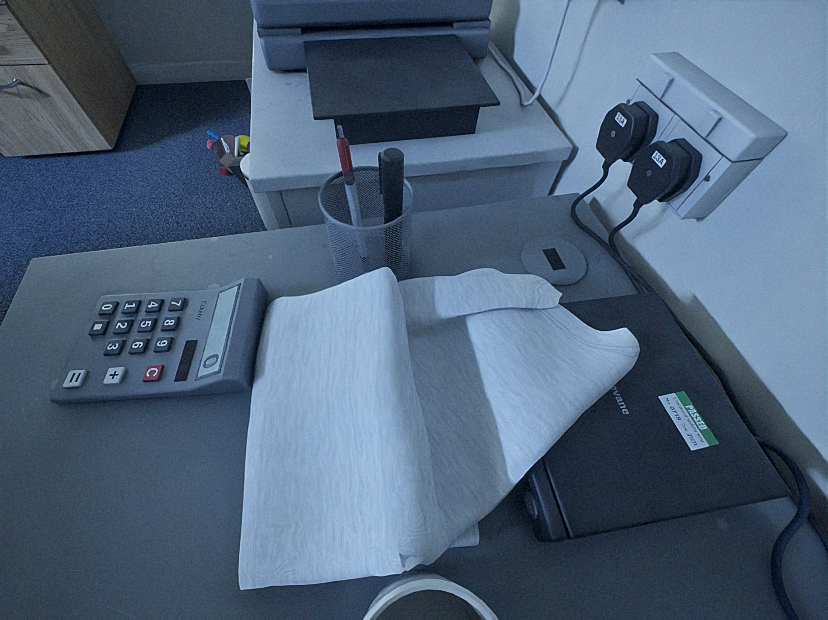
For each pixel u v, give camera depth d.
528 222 0.451
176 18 1.796
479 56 0.632
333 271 0.396
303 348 0.311
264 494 0.254
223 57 1.965
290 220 0.535
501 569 0.255
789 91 0.280
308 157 0.473
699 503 0.247
